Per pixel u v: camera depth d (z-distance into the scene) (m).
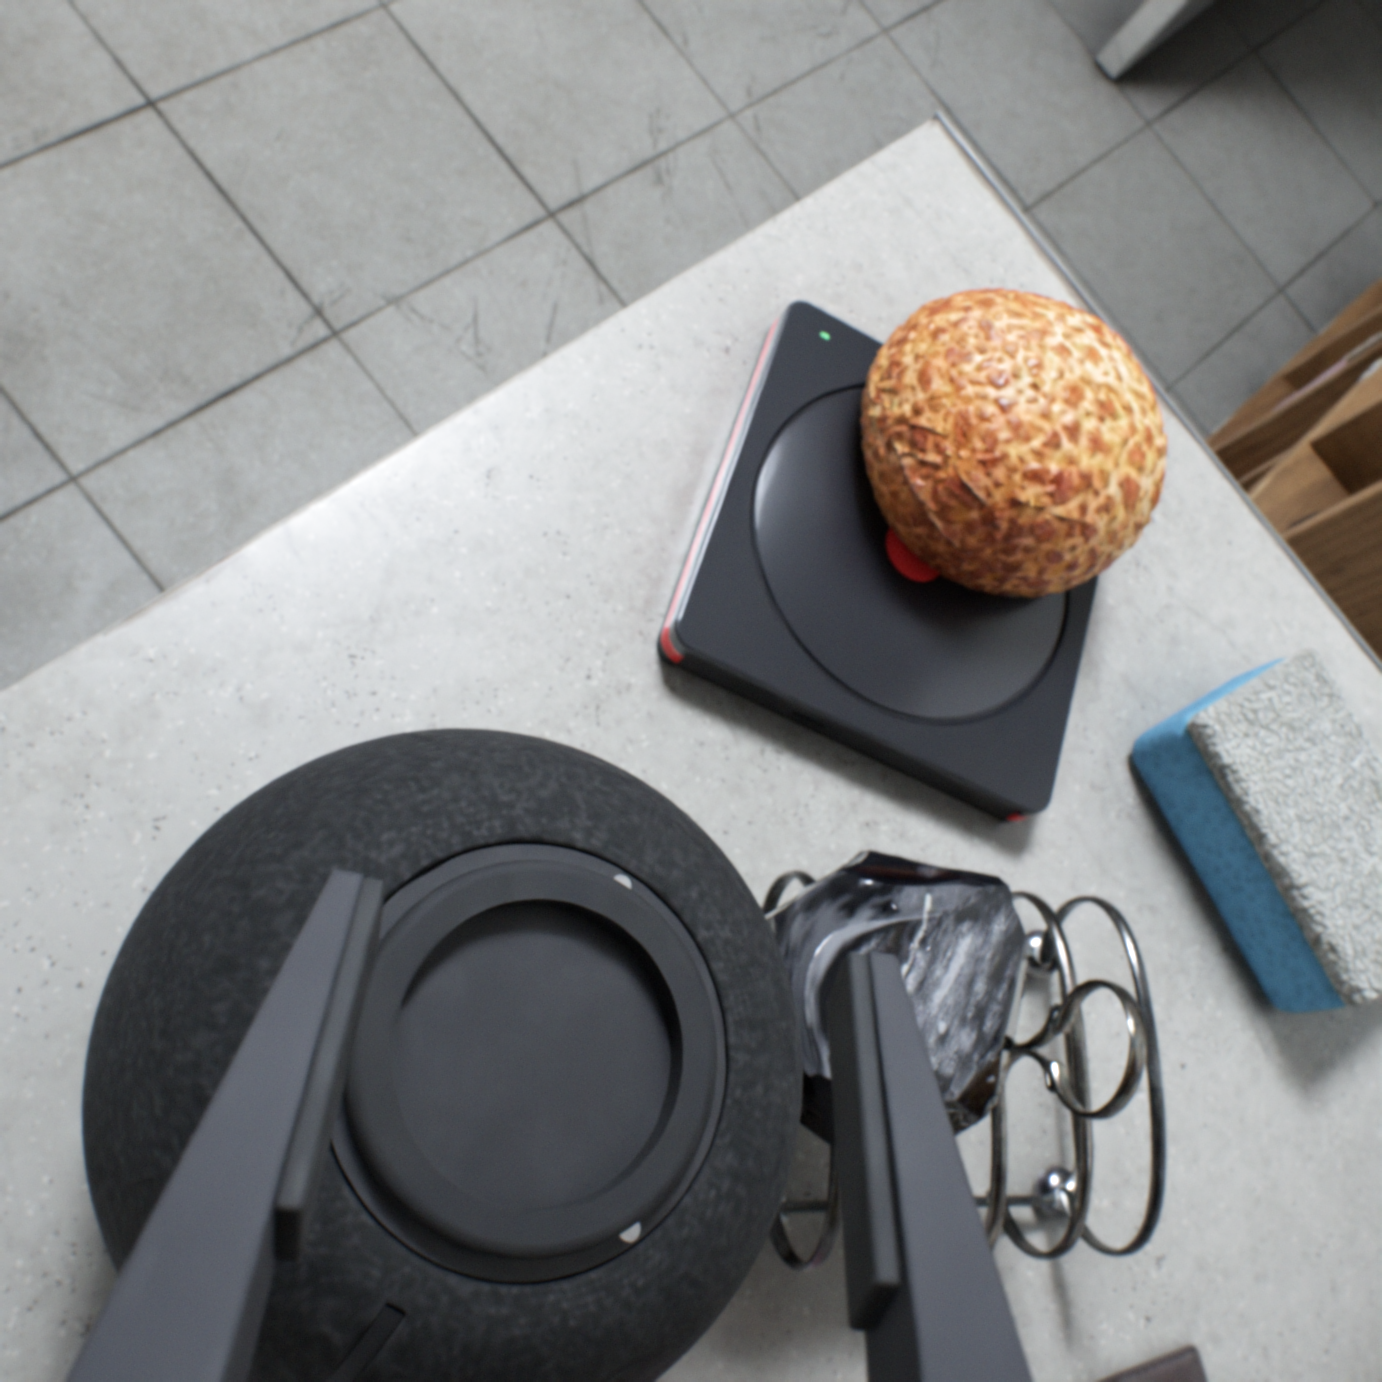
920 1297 0.102
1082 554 0.446
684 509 0.462
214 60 1.471
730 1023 0.259
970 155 0.559
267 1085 0.105
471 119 1.569
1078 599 0.488
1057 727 0.469
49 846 0.361
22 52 1.395
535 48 1.631
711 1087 0.247
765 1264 0.398
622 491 0.455
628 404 0.466
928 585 0.467
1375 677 0.556
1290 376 1.606
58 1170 0.341
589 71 1.650
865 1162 0.113
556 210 1.575
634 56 1.682
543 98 1.614
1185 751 0.471
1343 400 1.105
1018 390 0.429
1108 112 1.968
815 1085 0.318
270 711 0.392
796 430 0.466
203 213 1.415
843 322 0.486
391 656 0.410
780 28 1.784
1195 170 2.000
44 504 1.273
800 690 0.436
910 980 0.333
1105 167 1.932
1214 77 2.079
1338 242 2.071
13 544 1.252
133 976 0.257
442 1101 0.236
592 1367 0.239
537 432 0.450
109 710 0.377
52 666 0.375
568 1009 0.248
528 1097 0.241
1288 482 1.044
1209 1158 0.462
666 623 0.438
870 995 0.126
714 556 0.439
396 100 1.540
